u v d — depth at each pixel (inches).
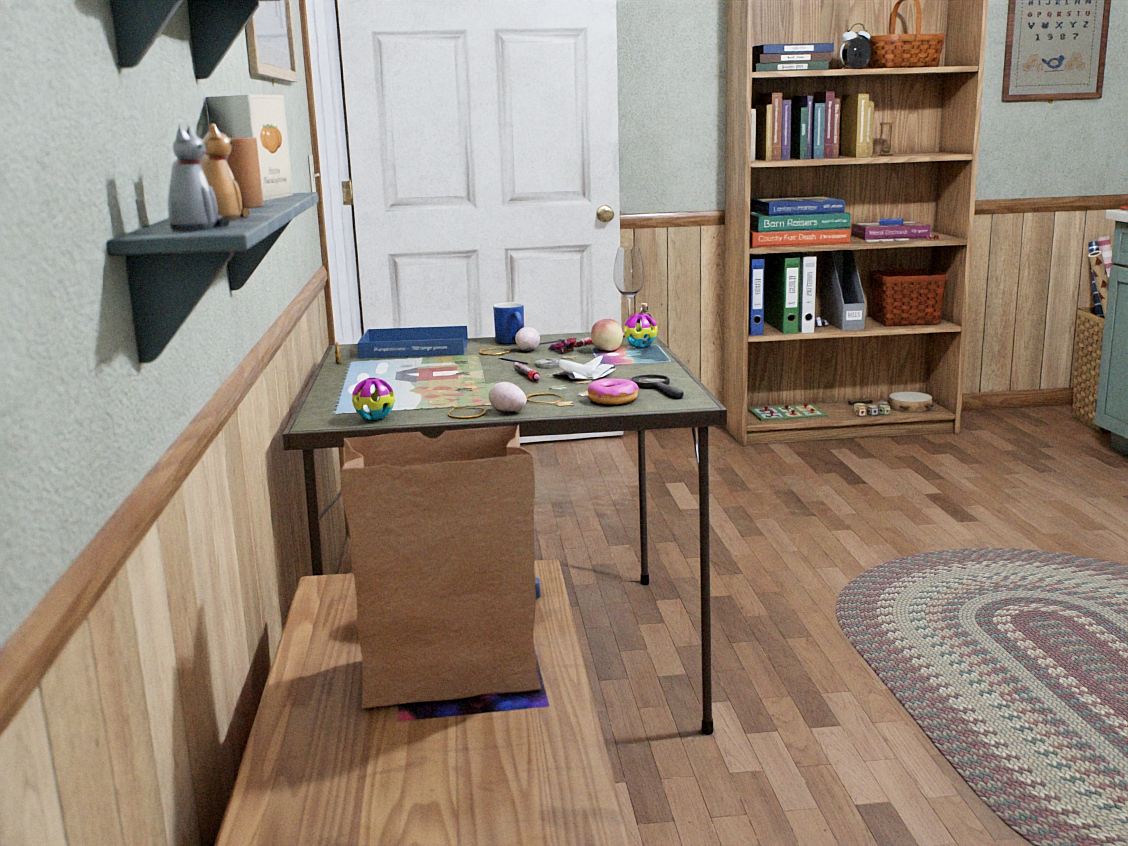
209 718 61.91
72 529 42.28
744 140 163.16
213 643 63.85
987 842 80.01
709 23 170.26
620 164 174.50
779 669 105.45
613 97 167.16
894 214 180.02
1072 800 84.24
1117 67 178.59
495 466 59.24
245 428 76.71
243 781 55.49
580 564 131.32
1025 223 183.90
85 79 46.81
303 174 114.41
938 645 108.83
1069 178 182.64
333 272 168.56
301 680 65.32
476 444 65.13
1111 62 178.28
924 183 179.18
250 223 53.94
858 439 176.77
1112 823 81.43
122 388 49.49
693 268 180.11
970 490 152.17
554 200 170.08
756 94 172.70
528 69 164.07
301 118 115.34
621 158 174.27
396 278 168.99
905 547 133.39
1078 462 162.43
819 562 129.79
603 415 85.76
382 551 59.36
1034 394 191.68
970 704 98.04
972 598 118.86
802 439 176.65
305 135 117.78
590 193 170.41
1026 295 187.25
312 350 113.78
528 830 51.03
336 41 159.94
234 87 79.73
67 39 44.85
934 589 121.33
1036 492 150.62
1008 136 179.73
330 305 127.19
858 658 107.08
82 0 47.01
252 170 63.14
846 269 179.07
